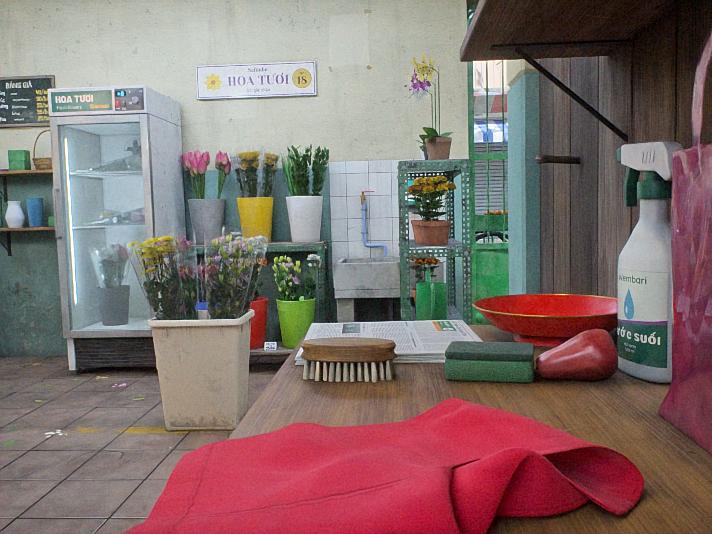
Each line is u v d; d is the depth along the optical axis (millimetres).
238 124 4393
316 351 735
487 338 953
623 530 378
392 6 4274
